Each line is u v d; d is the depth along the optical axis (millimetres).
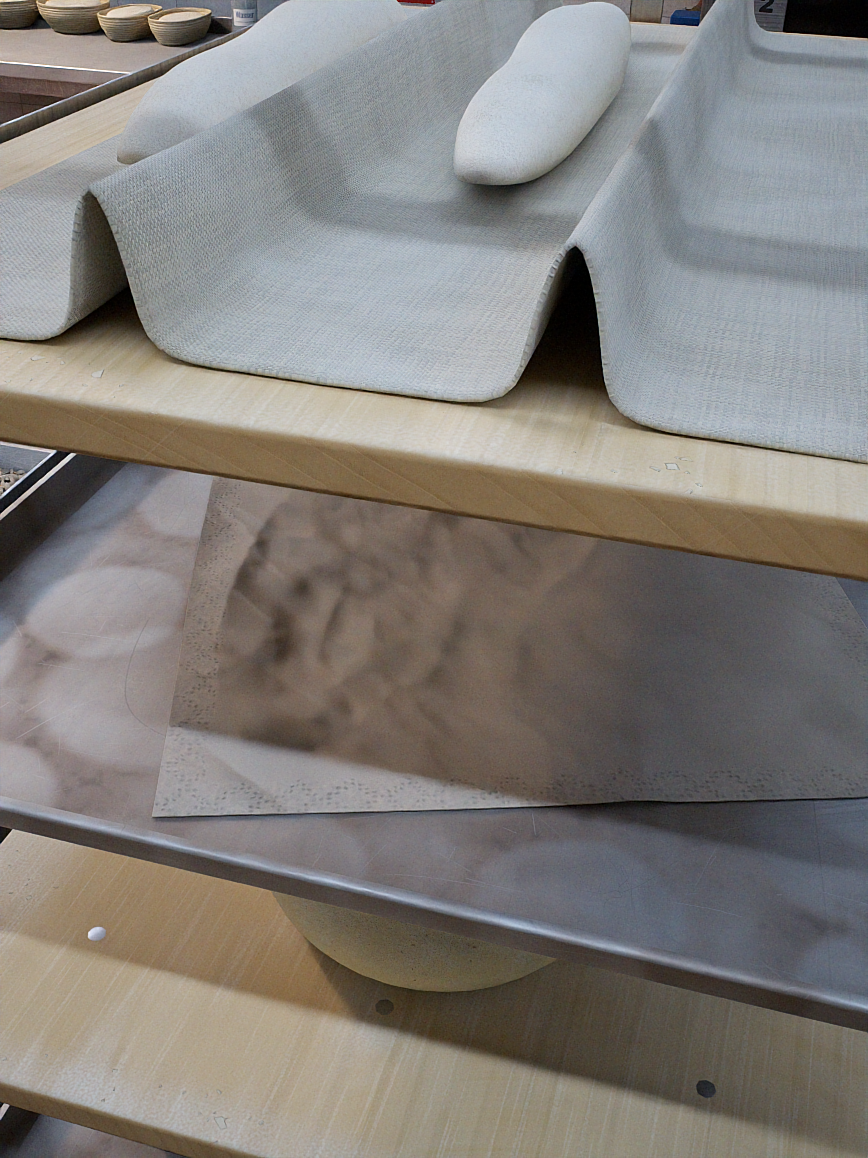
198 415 283
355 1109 462
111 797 409
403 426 280
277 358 306
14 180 438
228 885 553
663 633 493
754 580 528
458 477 271
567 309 345
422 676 466
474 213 414
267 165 367
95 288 314
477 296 347
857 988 351
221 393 293
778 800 415
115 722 441
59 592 509
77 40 3693
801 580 529
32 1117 631
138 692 455
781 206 429
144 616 496
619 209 299
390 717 445
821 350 321
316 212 396
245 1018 495
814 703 458
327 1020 495
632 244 312
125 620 494
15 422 297
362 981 511
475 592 515
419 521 562
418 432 278
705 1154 450
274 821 401
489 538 551
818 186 452
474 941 474
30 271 356
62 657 472
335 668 469
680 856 393
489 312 337
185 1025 491
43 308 330
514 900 375
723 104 533
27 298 336
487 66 589
